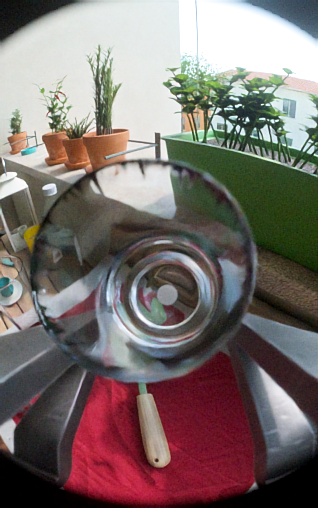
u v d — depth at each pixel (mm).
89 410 272
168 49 1718
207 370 330
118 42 1342
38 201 924
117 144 549
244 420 252
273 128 292
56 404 54
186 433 245
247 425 244
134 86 1714
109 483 175
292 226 281
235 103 295
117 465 201
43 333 56
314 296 260
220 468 192
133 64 1574
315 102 192
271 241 320
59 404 54
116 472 191
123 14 1176
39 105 1225
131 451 222
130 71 1597
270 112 269
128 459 211
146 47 1548
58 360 50
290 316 301
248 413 56
